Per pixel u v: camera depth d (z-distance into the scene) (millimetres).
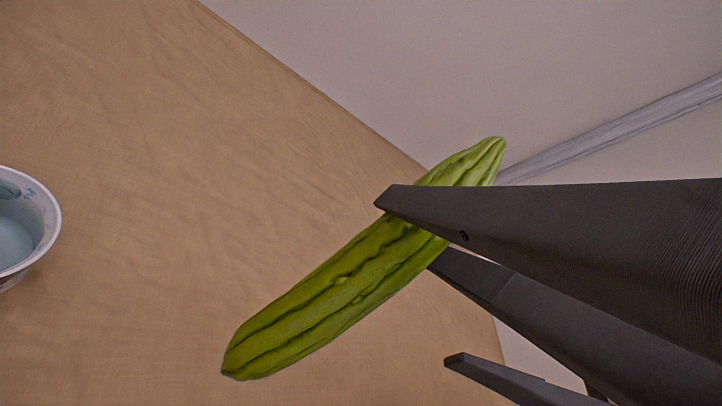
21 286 233
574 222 68
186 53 430
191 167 370
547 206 78
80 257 264
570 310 110
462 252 156
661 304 52
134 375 260
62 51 316
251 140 455
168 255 315
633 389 86
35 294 237
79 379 236
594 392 217
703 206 52
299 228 457
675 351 87
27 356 222
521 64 614
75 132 297
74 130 297
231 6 494
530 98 690
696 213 52
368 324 484
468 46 575
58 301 244
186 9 461
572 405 165
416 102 684
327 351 409
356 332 459
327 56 578
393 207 139
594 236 62
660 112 703
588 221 66
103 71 338
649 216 58
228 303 340
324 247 479
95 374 244
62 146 285
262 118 489
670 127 714
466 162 148
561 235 68
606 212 65
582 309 108
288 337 149
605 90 681
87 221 277
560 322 109
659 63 628
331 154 587
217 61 466
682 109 687
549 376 714
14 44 289
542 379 167
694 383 81
